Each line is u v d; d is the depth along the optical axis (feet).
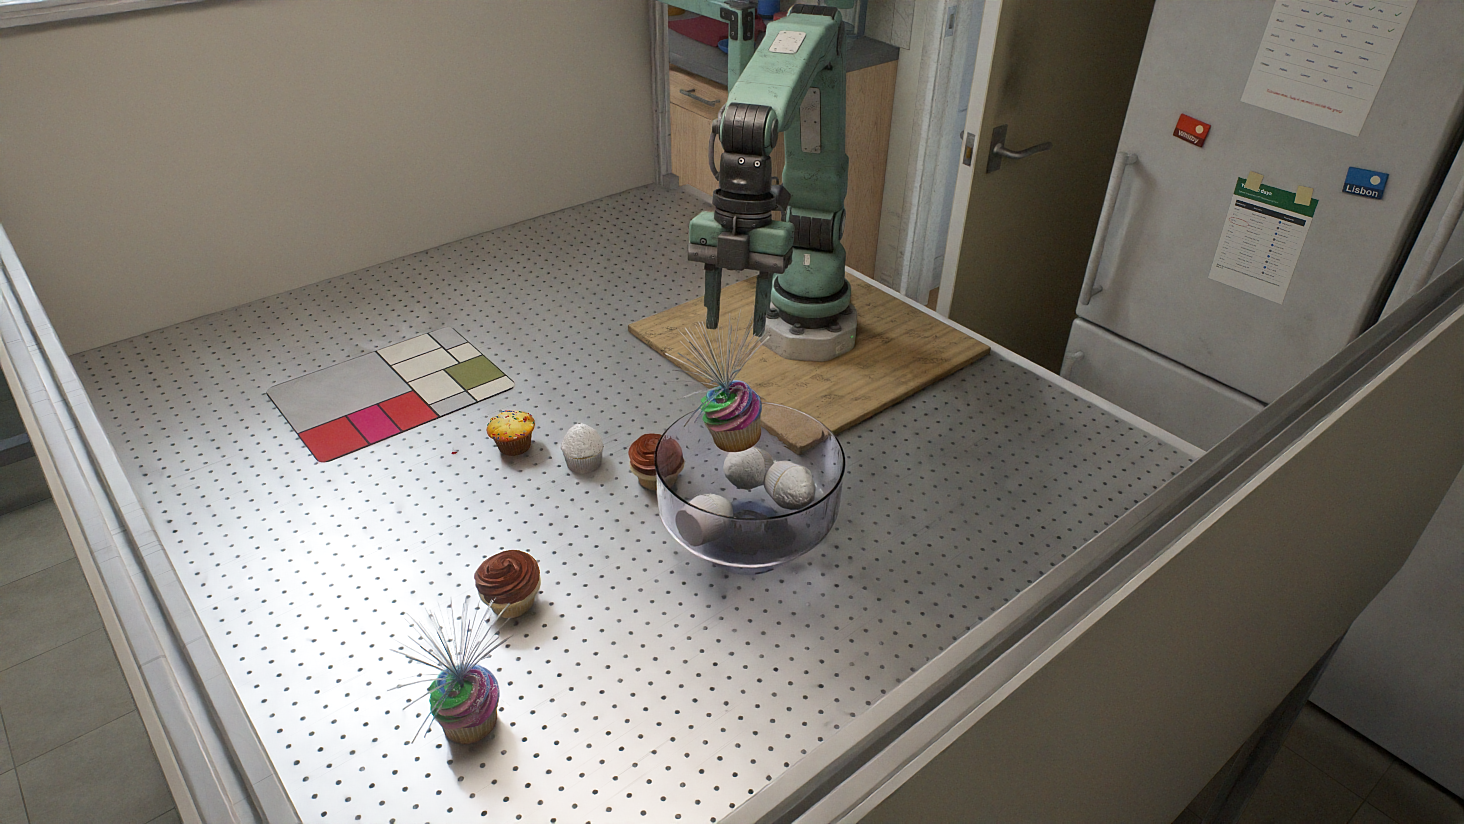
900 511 4.440
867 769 1.292
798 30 3.842
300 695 3.566
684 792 3.271
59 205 5.011
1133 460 4.773
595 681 3.638
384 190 6.106
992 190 7.046
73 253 5.155
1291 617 2.794
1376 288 5.586
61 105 4.818
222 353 5.423
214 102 5.253
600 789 3.275
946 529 4.347
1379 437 2.350
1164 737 2.365
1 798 6.306
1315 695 6.866
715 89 9.767
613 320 5.783
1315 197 5.645
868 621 3.900
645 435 4.525
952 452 4.801
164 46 4.983
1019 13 6.286
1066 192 7.674
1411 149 5.183
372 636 3.796
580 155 6.929
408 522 4.346
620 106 6.954
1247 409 6.463
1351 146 5.401
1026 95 6.751
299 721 3.475
